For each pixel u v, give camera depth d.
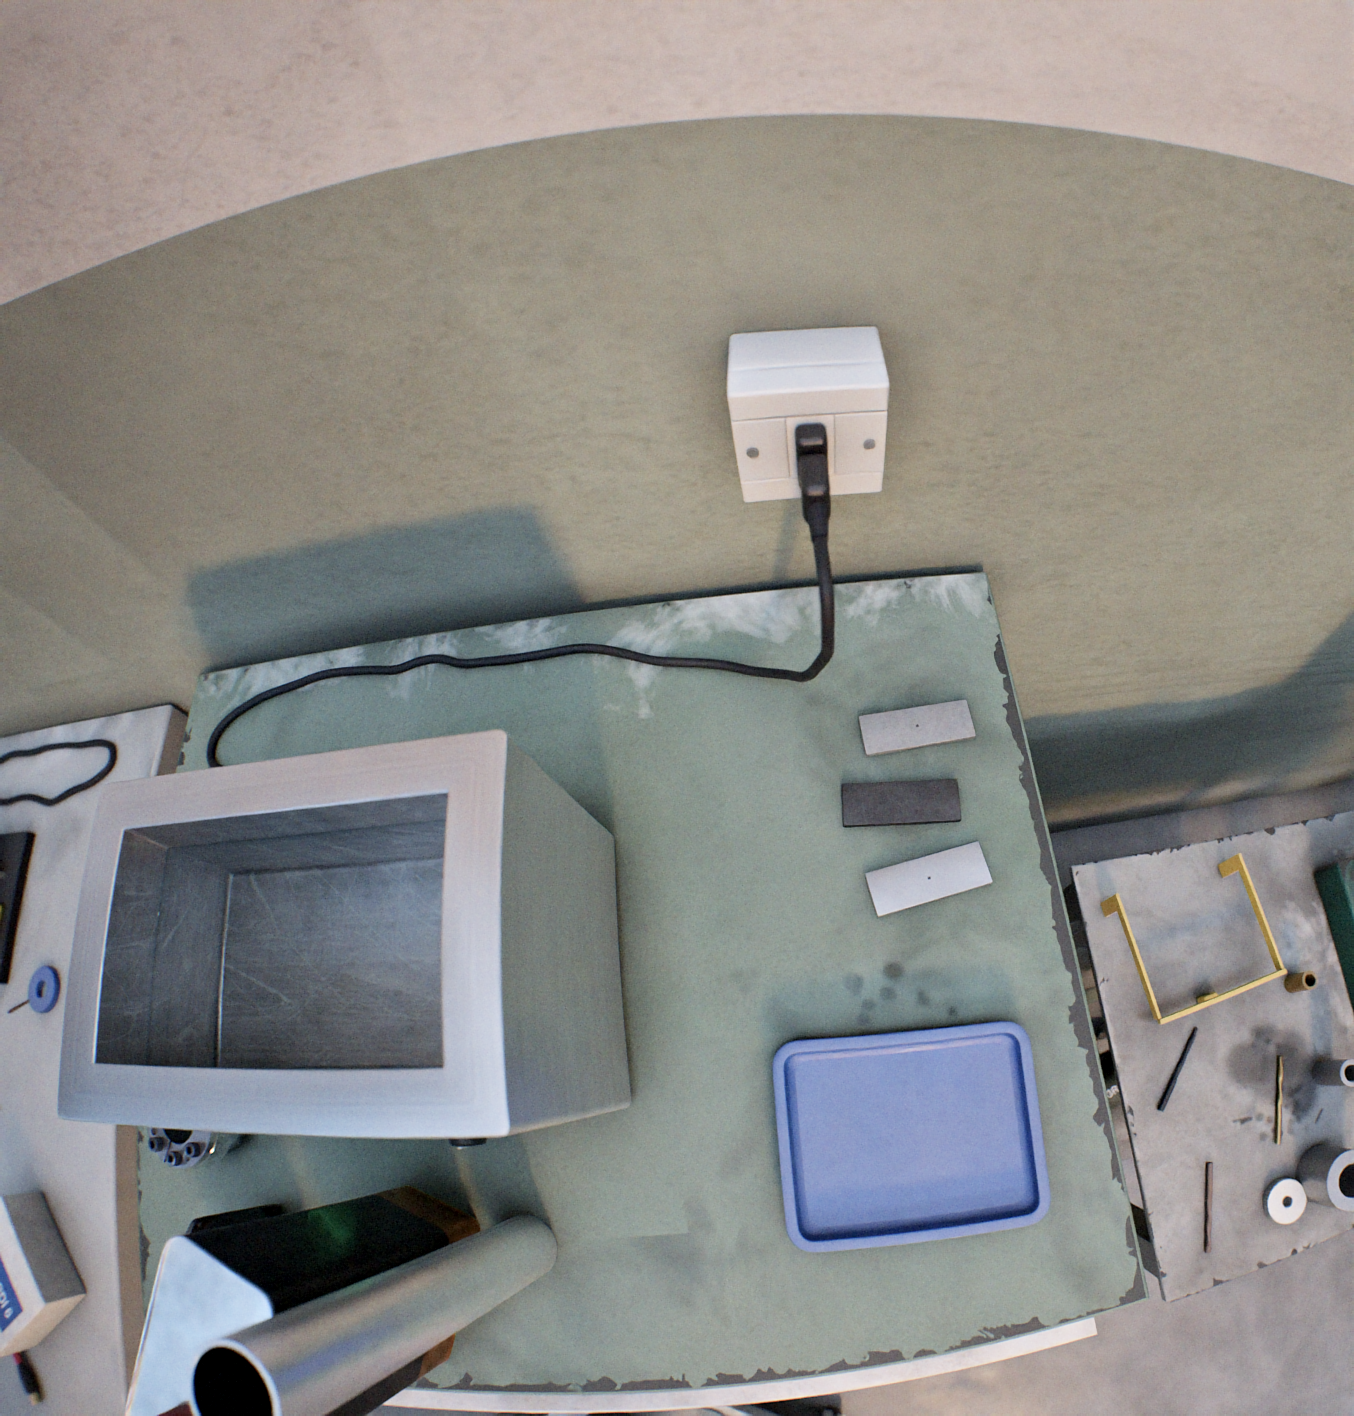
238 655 0.458
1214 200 0.316
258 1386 0.134
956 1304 0.365
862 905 0.463
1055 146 0.282
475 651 0.496
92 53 0.112
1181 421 0.474
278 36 0.144
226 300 0.227
